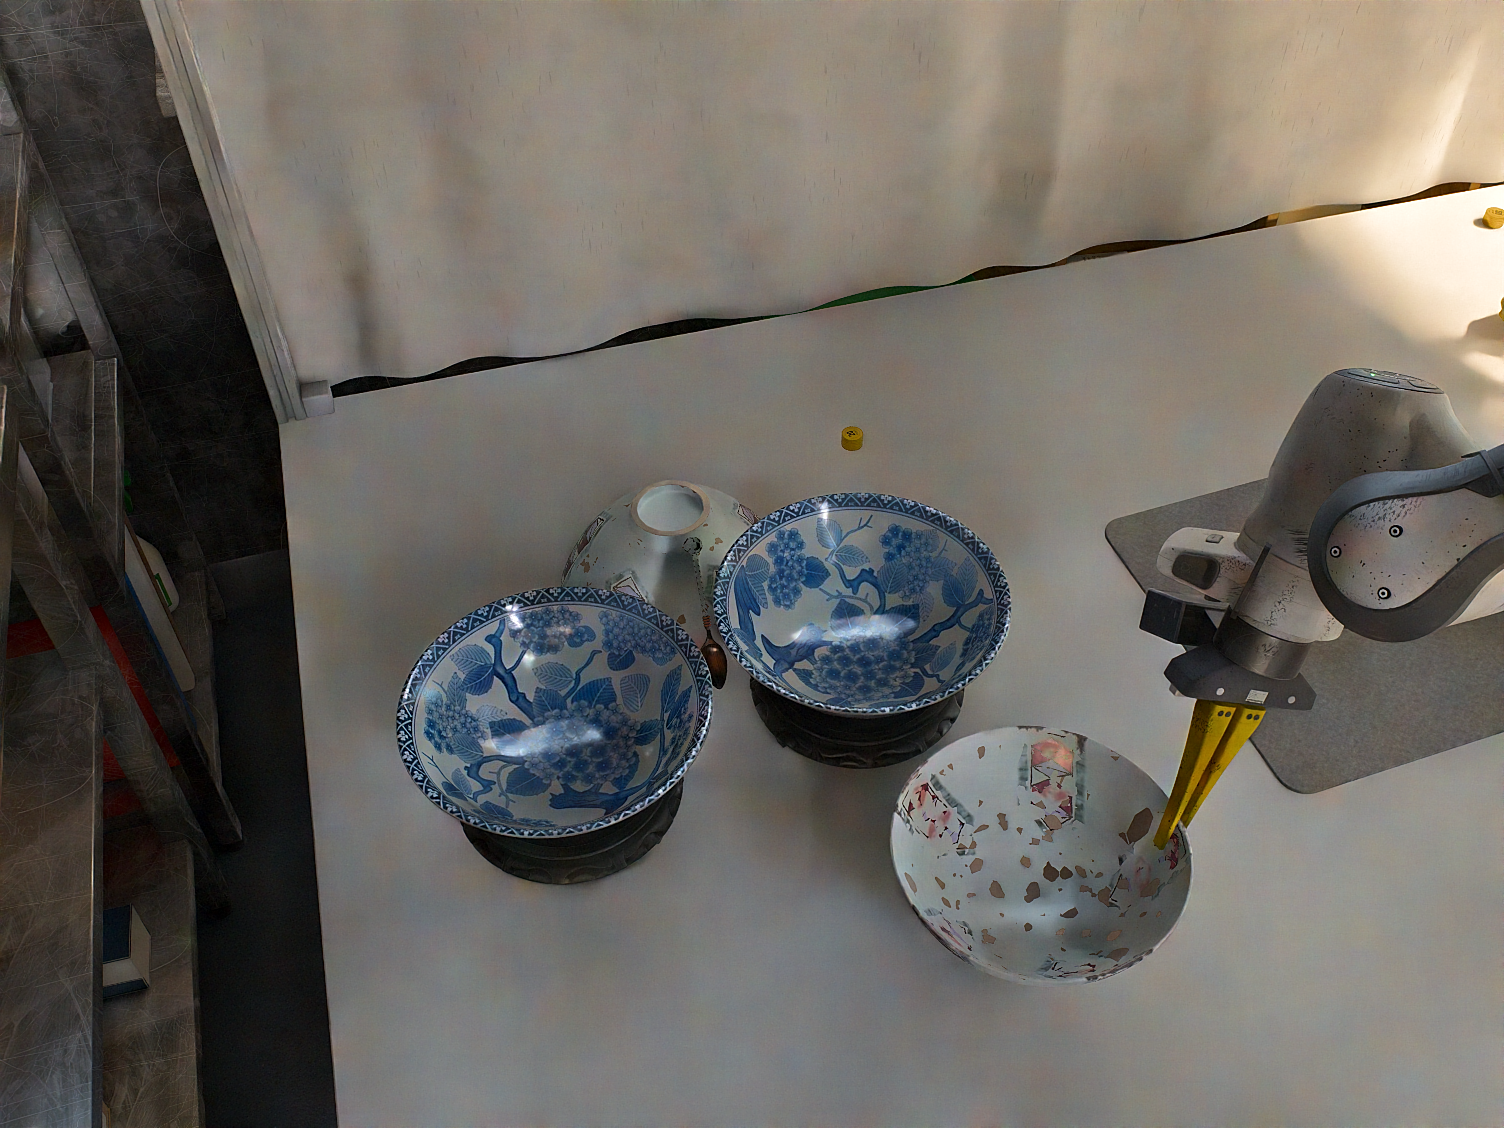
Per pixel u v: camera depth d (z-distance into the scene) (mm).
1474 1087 1068
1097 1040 1098
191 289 2058
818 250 1657
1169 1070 1081
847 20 1481
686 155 1542
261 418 2241
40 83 1808
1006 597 1214
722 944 1157
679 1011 1119
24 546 1527
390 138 1441
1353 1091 1068
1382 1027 1100
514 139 1463
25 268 1968
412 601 1409
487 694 1218
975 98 1579
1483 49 1724
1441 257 1753
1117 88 1631
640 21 1427
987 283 1734
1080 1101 1066
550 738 1216
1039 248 1738
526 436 1566
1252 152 1728
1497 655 1335
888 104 1560
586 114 1480
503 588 1418
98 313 1977
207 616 2271
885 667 1260
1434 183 1853
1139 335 1663
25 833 1516
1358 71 1699
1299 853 1203
